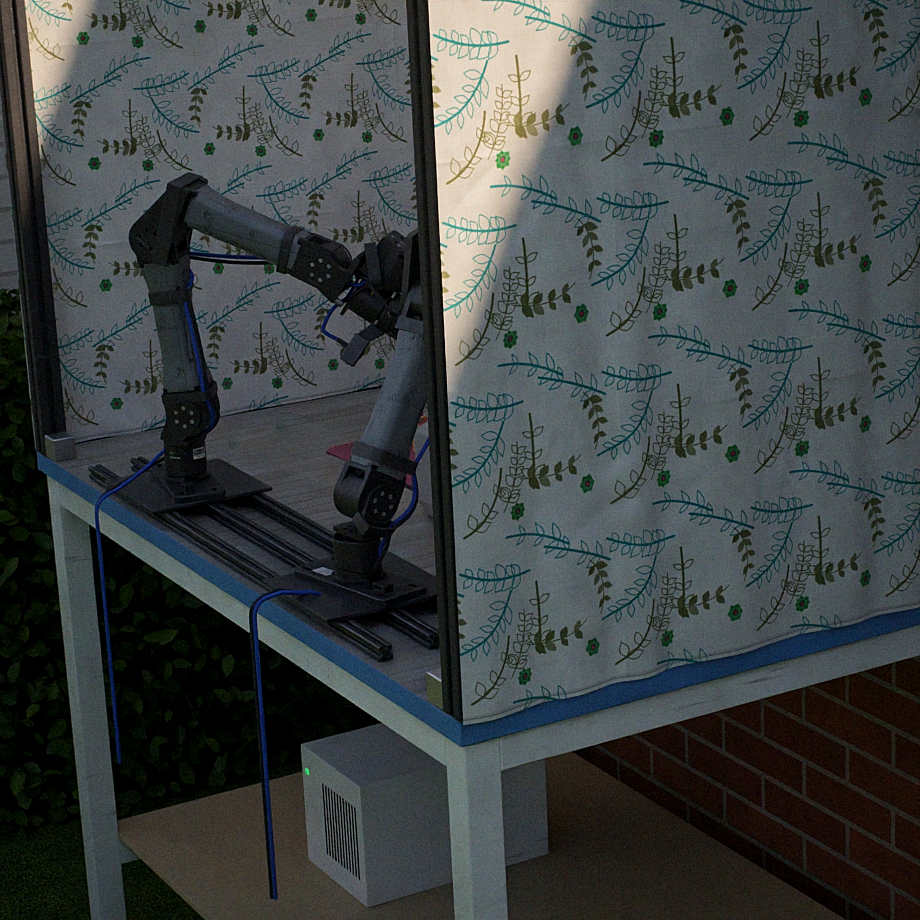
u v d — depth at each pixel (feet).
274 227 11.098
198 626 15.599
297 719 15.828
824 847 12.439
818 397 9.324
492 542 8.699
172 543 11.119
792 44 8.892
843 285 9.247
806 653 9.626
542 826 12.620
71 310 12.571
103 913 13.243
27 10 12.082
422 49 8.181
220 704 15.811
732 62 8.762
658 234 8.793
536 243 8.526
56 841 14.930
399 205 13.412
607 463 8.914
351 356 11.075
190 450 11.498
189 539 11.030
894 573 9.722
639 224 8.726
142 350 12.821
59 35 12.211
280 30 12.802
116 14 12.332
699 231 8.861
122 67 12.415
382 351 13.578
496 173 8.379
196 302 12.913
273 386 13.265
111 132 12.449
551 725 9.113
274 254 11.097
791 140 8.992
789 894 12.124
